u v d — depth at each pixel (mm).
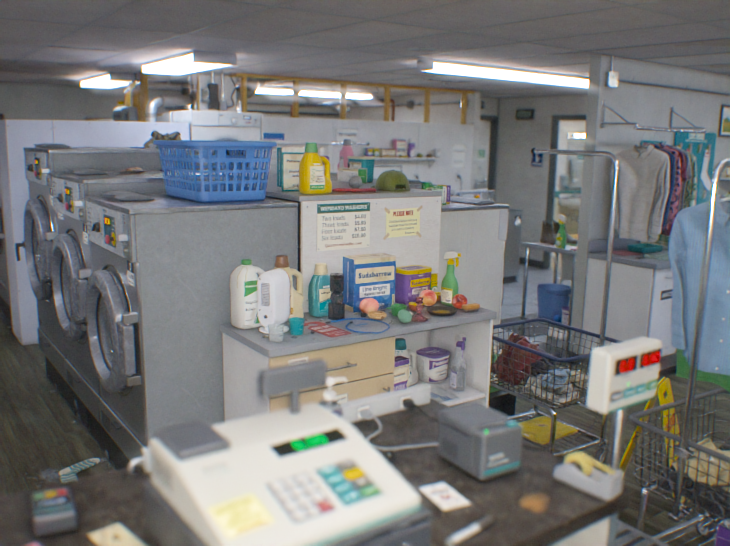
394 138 8419
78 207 3537
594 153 3426
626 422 4426
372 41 4738
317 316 3242
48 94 8919
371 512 1243
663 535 2863
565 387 3576
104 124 5824
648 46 4577
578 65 5831
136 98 7253
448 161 8965
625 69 5266
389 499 1281
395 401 2072
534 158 9758
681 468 2475
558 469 1663
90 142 5785
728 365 2432
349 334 2971
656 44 4467
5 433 4049
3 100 8629
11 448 3856
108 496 1546
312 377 1515
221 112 6388
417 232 3668
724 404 4754
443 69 5743
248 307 2990
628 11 3409
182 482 1236
